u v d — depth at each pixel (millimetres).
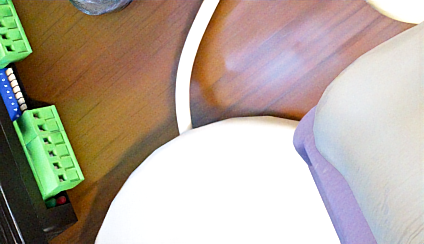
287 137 420
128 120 487
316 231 409
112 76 489
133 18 478
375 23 410
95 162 502
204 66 459
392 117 71
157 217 454
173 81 469
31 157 503
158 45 472
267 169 423
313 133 80
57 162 502
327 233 407
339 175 73
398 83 73
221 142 437
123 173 492
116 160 494
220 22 451
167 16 467
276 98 440
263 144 425
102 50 491
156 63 474
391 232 63
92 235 508
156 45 473
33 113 504
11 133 503
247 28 444
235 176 430
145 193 461
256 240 420
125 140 489
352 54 417
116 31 485
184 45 457
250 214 423
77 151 507
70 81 505
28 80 520
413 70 73
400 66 75
